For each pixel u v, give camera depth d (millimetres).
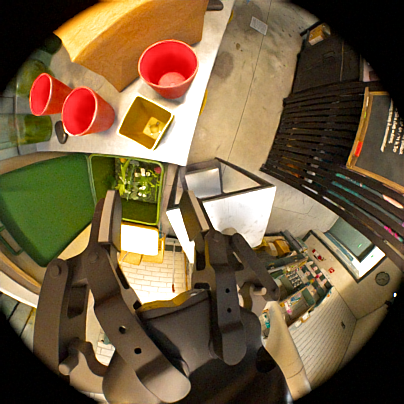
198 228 66
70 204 384
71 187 375
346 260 1291
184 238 456
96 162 502
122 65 94
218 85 730
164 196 1319
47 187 237
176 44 80
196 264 66
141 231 731
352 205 313
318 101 408
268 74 624
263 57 505
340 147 350
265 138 1047
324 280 1253
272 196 393
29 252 143
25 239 134
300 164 703
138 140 187
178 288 1206
